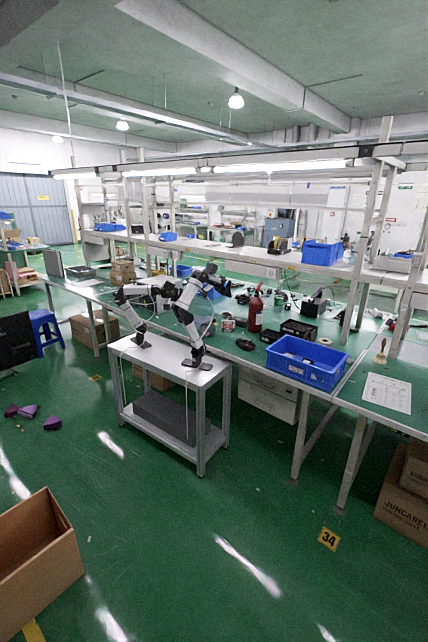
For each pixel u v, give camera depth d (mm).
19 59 3391
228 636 1264
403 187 6708
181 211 11180
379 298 5585
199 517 1729
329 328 2312
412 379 1676
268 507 1792
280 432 2365
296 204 2401
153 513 1746
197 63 3398
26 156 9010
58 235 10572
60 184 10207
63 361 3302
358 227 7525
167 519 1716
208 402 2692
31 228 9860
